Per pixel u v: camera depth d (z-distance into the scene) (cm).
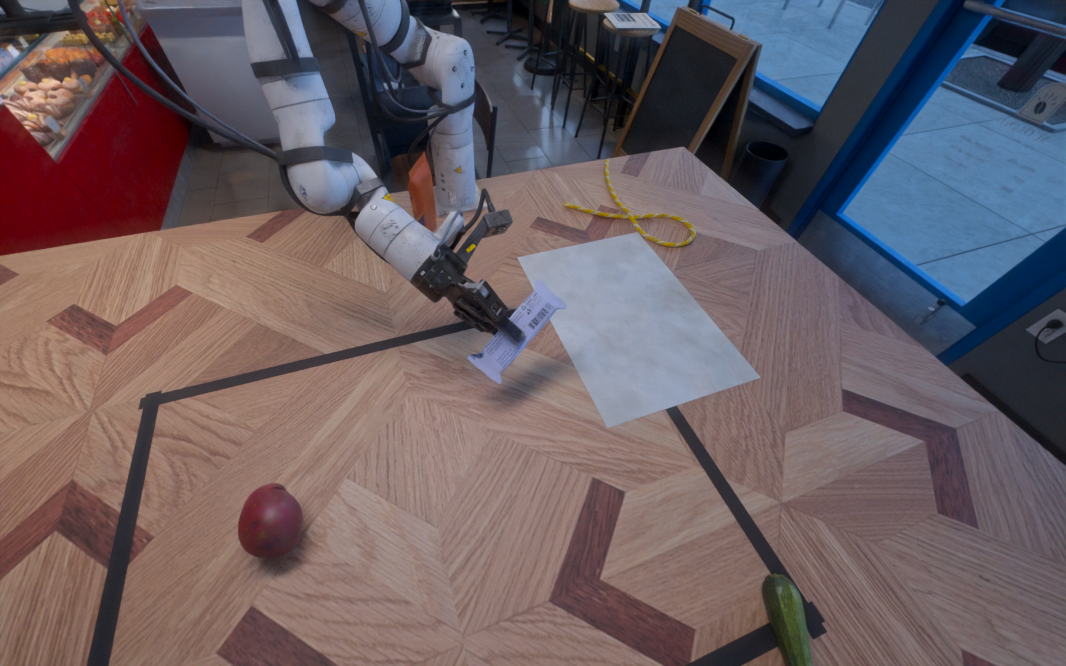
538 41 441.5
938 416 67.1
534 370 70.2
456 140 85.3
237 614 47.7
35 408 63.0
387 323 75.7
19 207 133.1
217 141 273.5
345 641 46.5
